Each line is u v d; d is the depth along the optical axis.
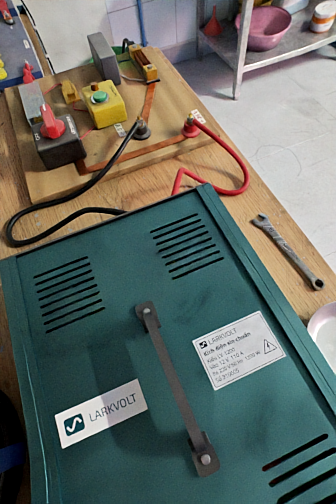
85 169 0.520
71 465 0.243
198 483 0.233
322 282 0.409
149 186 0.516
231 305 0.300
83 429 0.255
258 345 0.280
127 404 0.262
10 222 0.486
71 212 0.498
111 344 0.288
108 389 0.269
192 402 0.261
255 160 1.578
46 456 0.244
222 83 1.910
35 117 0.575
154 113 0.583
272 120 1.717
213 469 0.233
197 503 0.228
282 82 1.883
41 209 0.505
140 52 0.659
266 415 0.252
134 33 1.797
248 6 1.403
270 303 0.294
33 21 1.450
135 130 0.521
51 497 0.232
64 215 0.496
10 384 0.375
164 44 1.918
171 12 1.788
